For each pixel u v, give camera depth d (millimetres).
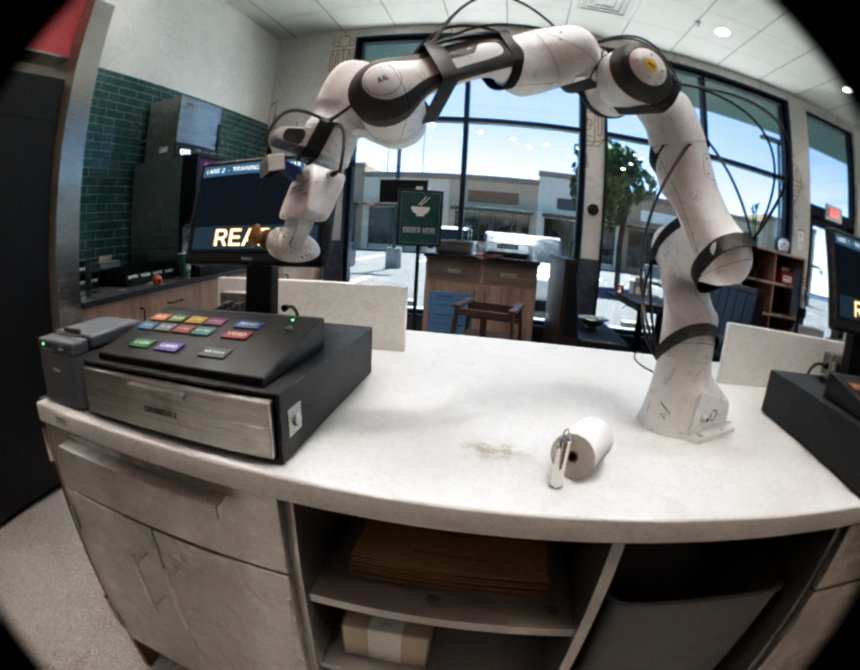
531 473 593
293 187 688
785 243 3519
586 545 650
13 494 1262
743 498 495
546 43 543
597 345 3385
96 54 1324
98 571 758
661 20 2868
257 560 611
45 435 673
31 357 1417
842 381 557
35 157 1229
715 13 2368
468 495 536
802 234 3681
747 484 530
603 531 487
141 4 2057
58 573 1085
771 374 796
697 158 585
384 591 681
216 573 643
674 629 584
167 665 898
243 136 4072
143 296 2186
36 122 1163
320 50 4177
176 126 2610
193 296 2676
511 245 4274
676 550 829
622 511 495
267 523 584
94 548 730
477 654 760
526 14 3428
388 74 495
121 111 2349
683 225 628
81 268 2201
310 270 4551
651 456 639
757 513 454
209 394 550
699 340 668
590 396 908
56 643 787
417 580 689
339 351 753
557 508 508
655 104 552
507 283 3943
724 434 708
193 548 638
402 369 1026
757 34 2379
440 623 624
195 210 803
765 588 584
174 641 764
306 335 683
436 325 4129
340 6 3446
